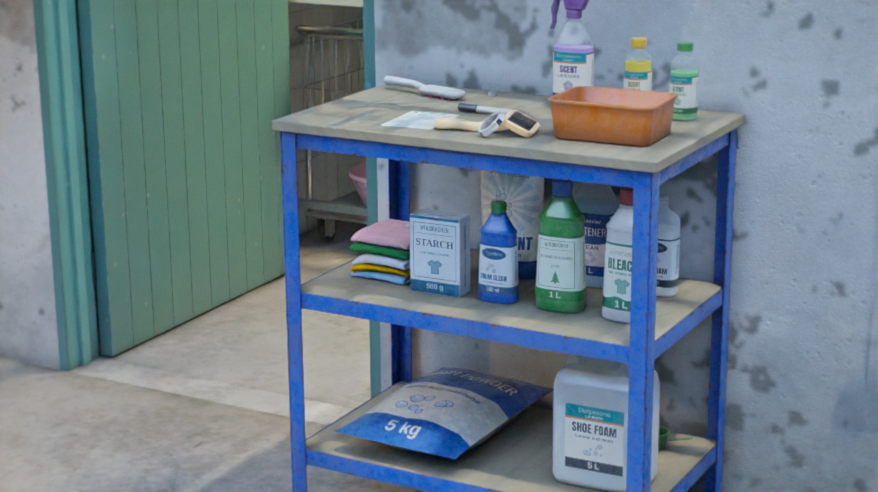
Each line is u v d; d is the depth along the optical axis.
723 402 3.443
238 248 4.923
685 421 3.532
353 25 5.763
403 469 3.345
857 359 3.314
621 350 3.035
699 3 3.291
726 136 3.257
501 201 3.242
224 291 4.884
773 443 3.447
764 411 3.439
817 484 3.422
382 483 3.668
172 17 4.502
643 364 3.016
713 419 3.473
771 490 3.475
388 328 3.843
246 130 4.885
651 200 2.929
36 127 4.213
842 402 3.352
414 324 3.240
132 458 3.812
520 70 3.517
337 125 3.215
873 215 3.227
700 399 3.503
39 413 4.084
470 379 3.562
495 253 3.245
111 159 4.343
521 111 3.331
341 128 3.192
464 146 3.070
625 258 3.115
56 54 4.173
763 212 3.333
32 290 4.359
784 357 3.388
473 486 3.267
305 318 4.773
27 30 4.148
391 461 3.383
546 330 3.114
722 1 3.267
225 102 4.772
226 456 3.819
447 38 3.582
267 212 5.039
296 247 3.326
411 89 3.569
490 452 3.424
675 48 3.338
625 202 3.099
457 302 3.282
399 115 3.303
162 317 4.627
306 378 4.303
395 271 3.393
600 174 2.969
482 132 3.091
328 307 3.330
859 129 3.198
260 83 4.920
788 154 3.279
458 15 3.556
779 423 3.429
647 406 3.042
